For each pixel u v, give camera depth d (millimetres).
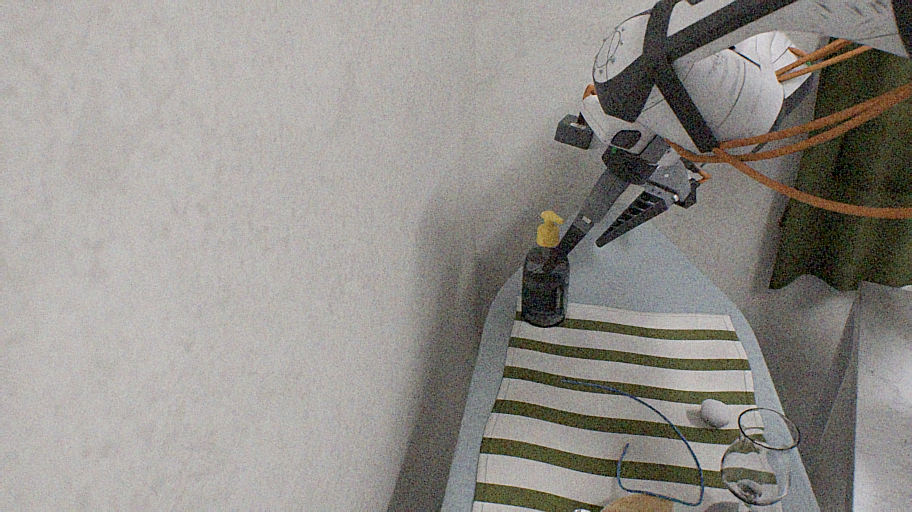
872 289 1157
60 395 247
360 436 648
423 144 833
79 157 248
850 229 1195
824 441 1513
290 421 470
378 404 708
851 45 1061
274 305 429
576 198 1321
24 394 230
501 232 1390
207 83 331
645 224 1155
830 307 1341
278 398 446
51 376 242
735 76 571
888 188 1176
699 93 566
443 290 1057
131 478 293
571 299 951
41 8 225
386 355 726
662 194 865
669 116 581
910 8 394
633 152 704
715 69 566
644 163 731
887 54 1051
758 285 1346
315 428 521
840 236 1213
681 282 986
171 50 299
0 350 219
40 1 225
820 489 1587
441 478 1180
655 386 783
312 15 455
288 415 465
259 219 398
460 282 1234
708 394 769
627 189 1292
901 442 843
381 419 725
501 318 912
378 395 705
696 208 1286
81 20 244
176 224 313
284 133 425
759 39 609
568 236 775
